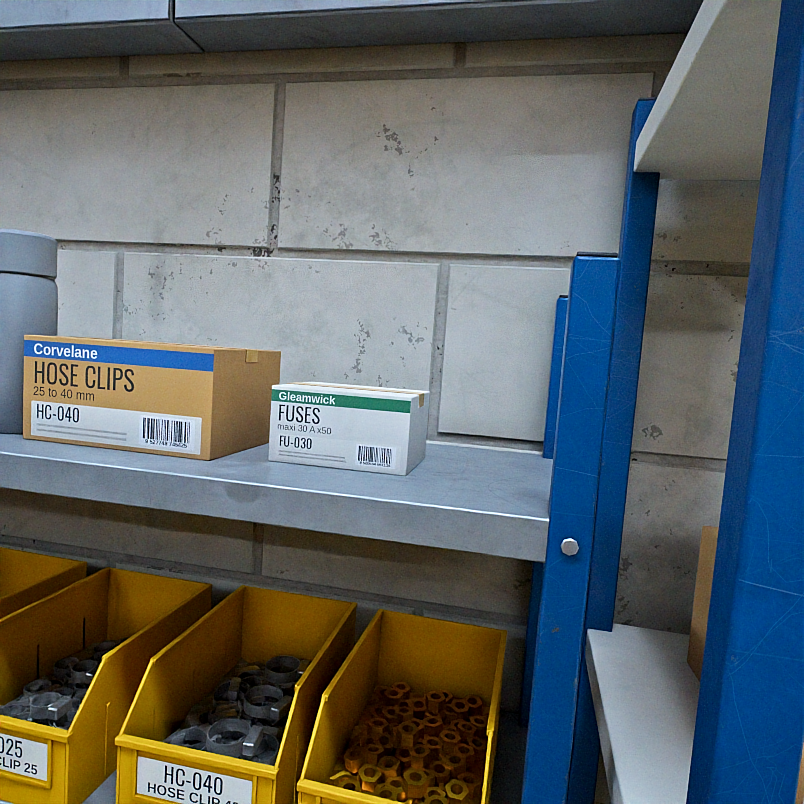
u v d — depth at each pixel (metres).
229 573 0.823
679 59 0.430
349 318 0.756
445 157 0.716
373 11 0.650
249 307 0.784
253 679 0.682
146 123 0.797
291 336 0.775
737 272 0.661
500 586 0.739
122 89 0.801
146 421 0.543
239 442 0.582
